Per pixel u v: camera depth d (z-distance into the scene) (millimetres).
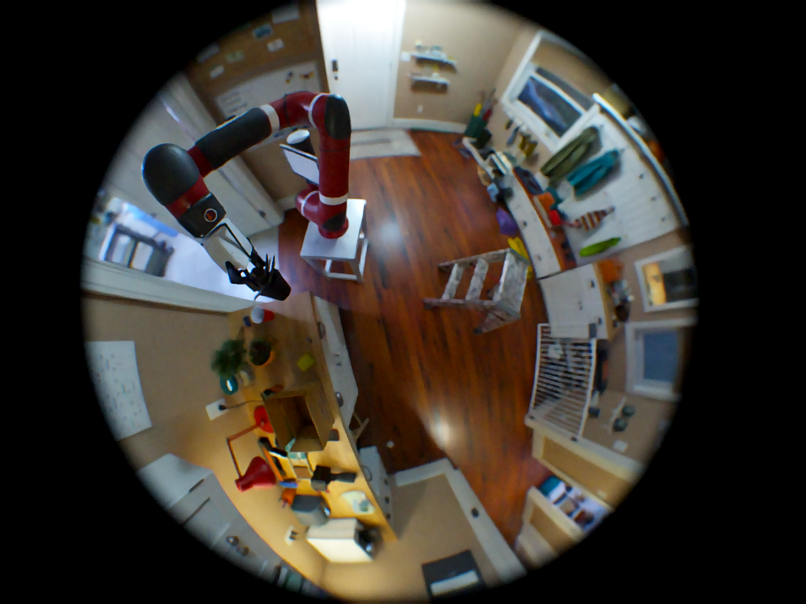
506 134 1580
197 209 144
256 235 1553
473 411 1412
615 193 620
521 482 1217
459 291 1614
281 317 720
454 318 1563
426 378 1446
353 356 1434
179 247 1423
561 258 1307
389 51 798
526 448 1337
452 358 1496
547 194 1215
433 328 1531
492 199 1862
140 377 160
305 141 382
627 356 715
